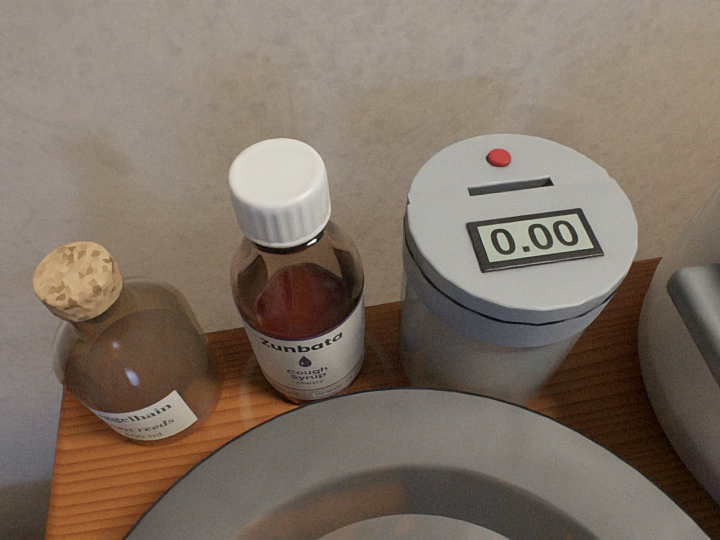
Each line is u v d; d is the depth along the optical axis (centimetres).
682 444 23.0
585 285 17.2
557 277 17.4
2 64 21.2
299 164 17.2
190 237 31.6
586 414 26.5
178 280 34.8
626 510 19.9
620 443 25.7
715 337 17.7
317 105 25.2
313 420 22.1
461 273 17.6
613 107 28.1
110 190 27.6
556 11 23.0
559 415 26.5
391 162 29.0
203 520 20.1
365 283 38.5
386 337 29.2
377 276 38.0
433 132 27.7
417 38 23.1
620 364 28.0
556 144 20.9
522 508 20.6
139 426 23.3
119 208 28.8
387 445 21.7
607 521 19.9
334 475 21.2
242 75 23.3
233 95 24.1
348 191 30.4
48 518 24.5
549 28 23.6
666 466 25.0
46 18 20.0
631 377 27.5
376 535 20.9
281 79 23.8
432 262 17.9
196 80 23.2
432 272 18.1
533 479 20.8
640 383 27.3
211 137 25.8
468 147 20.9
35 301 34.4
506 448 21.4
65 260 18.9
